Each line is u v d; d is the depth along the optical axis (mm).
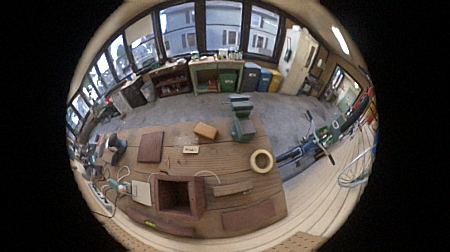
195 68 1512
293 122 1675
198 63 1417
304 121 1709
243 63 1541
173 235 139
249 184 300
